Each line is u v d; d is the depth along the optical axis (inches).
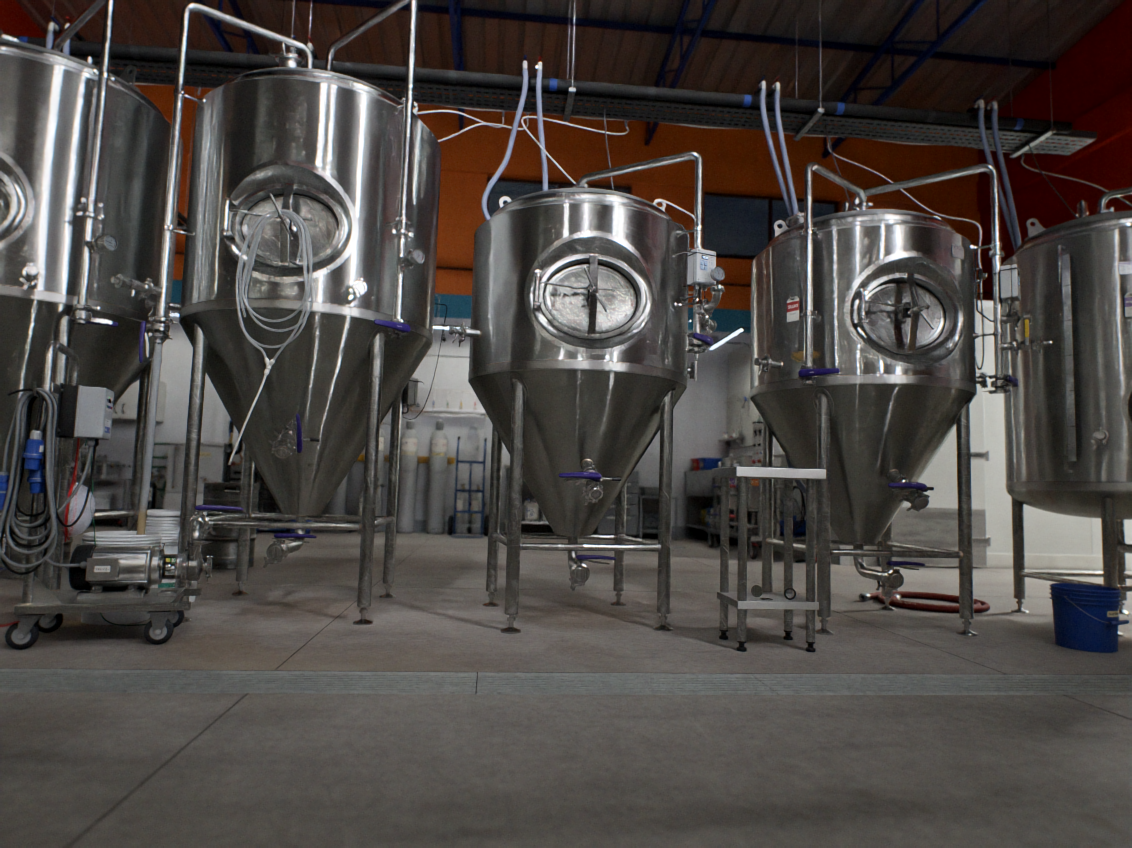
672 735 75.21
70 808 54.59
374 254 132.11
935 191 421.23
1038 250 154.48
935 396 132.94
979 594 193.95
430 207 146.27
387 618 135.34
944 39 305.29
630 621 139.69
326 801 57.26
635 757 68.72
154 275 141.93
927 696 92.68
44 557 100.83
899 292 136.97
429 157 145.55
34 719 74.00
